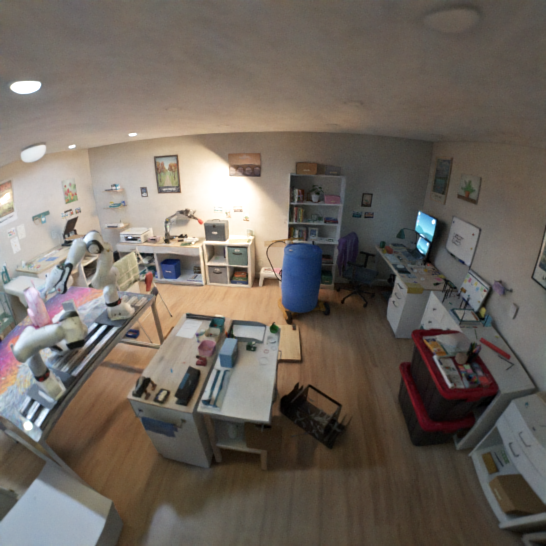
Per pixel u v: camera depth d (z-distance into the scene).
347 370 2.531
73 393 1.262
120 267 2.688
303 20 0.477
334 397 2.229
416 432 1.659
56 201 3.374
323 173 3.624
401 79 0.855
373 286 4.192
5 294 2.460
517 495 0.973
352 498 1.389
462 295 2.392
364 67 0.787
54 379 1.150
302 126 2.808
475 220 2.343
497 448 1.377
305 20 0.476
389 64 0.715
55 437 1.560
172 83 0.991
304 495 1.441
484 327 1.931
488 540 0.932
